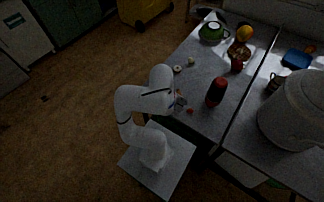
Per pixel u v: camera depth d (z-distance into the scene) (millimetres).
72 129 1932
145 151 795
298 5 1301
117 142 1847
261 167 858
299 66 1220
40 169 1706
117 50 2622
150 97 481
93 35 2820
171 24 2962
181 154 860
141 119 1992
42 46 2330
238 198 1558
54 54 2586
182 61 1258
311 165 863
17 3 1891
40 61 2510
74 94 2189
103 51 2613
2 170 1703
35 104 2114
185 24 2959
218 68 1218
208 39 1355
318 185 814
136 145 632
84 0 2481
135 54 2572
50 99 2151
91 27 2879
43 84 2280
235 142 929
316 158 881
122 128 578
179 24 2960
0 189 1613
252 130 965
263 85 1134
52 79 2325
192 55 1291
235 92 1106
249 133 956
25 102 2130
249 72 1196
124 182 1636
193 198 1561
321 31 1328
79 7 2469
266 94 1096
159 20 3027
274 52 1301
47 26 2232
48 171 1695
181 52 1309
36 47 2272
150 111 494
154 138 615
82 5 2492
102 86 2254
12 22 1934
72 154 1782
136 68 2420
